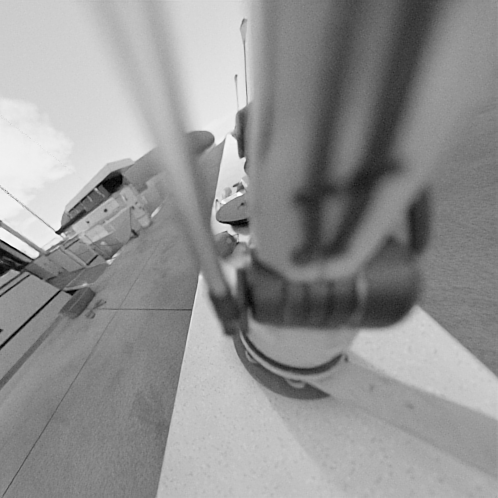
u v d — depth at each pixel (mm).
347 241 50
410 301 60
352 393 126
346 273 65
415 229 61
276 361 157
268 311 90
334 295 71
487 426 93
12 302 2498
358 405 122
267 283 86
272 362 157
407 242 68
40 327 2790
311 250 55
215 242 52
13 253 4844
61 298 3159
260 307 91
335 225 52
